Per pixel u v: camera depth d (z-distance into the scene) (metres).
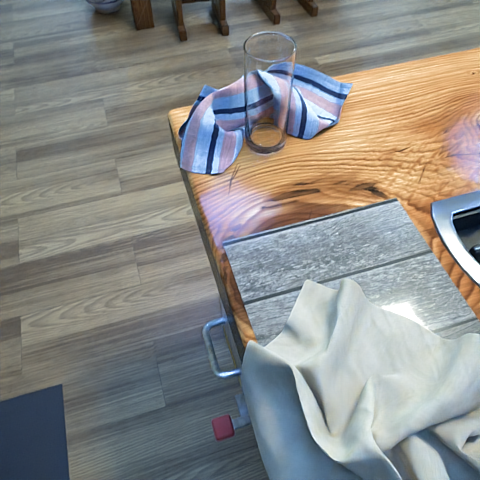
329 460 0.411
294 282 0.522
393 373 0.456
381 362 0.463
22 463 1.075
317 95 0.716
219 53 2.057
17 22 2.236
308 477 0.403
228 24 2.200
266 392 0.445
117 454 1.085
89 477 1.057
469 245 0.605
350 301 0.468
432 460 0.381
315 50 2.061
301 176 0.620
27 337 1.263
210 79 1.945
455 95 0.718
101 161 1.663
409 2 2.298
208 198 0.599
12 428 1.121
